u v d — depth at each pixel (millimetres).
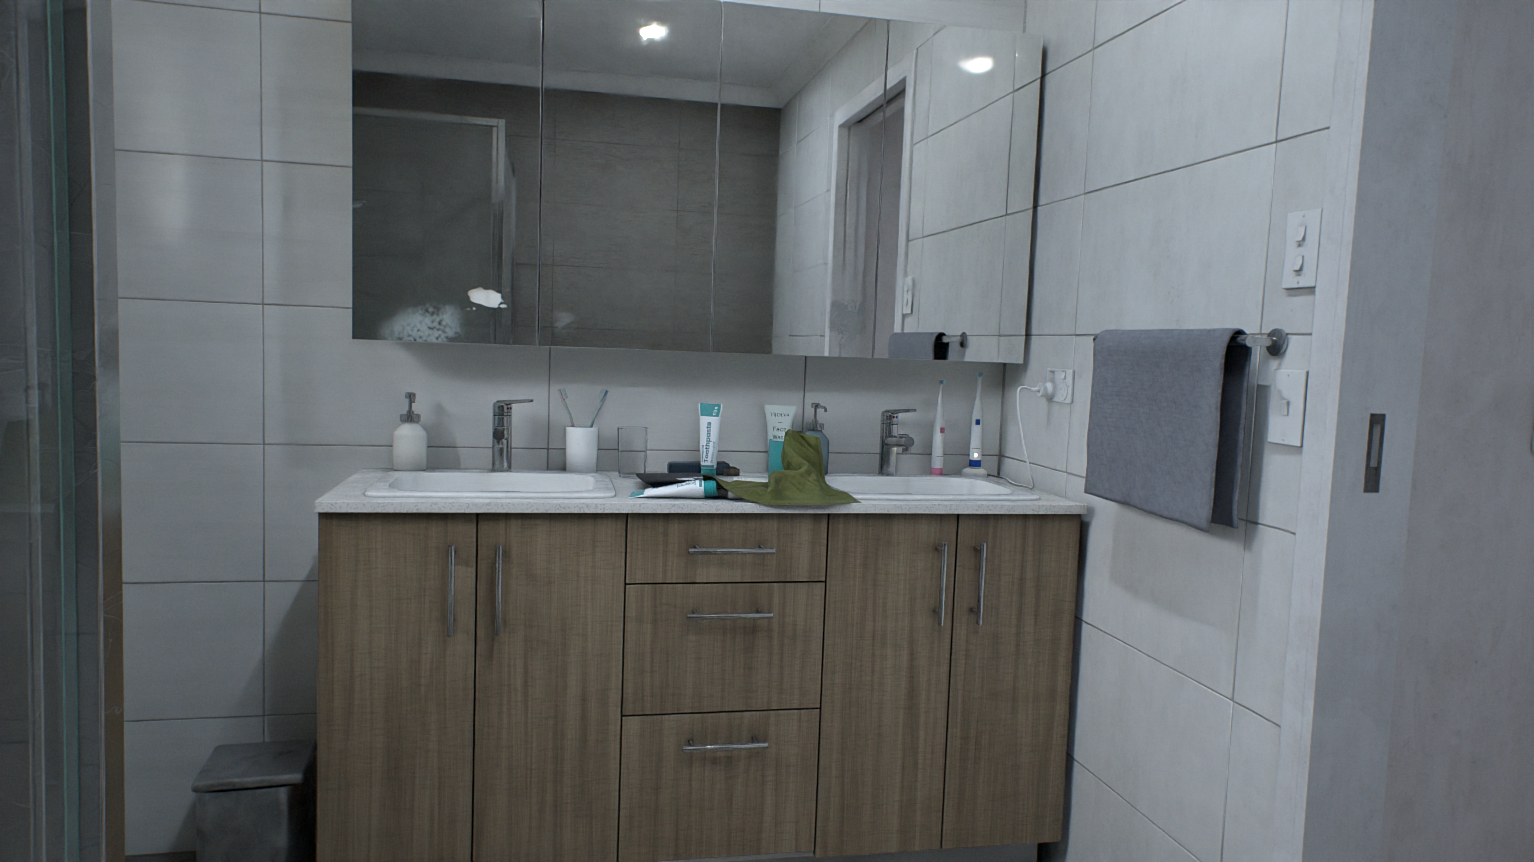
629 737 2007
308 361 2254
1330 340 1500
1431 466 1579
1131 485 1867
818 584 2060
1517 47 1543
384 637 1895
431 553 1899
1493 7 1528
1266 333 1651
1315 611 1519
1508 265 1574
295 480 2271
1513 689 1648
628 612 1985
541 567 1943
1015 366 2536
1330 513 1497
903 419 2551
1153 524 1947
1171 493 1750
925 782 2147
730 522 2011
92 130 428
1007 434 2572
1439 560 1597
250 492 2254
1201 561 1803
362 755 1906
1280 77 1634
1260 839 1645
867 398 2526
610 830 2016
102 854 454
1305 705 1536
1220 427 1691
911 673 2119
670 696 2017
